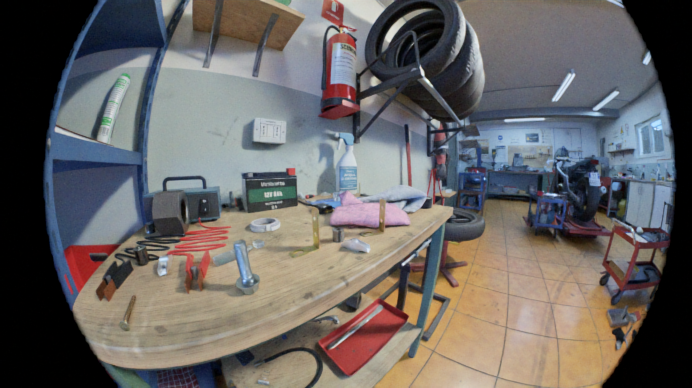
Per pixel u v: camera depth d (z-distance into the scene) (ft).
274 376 0.855
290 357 1.120
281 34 1.384
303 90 2.007
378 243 0.766
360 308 1.971
